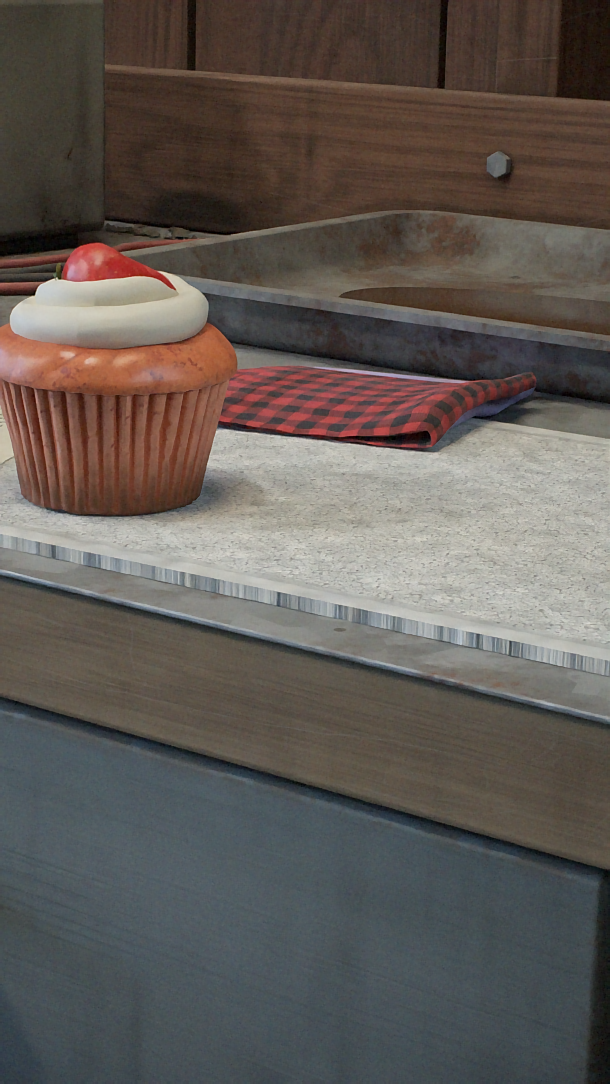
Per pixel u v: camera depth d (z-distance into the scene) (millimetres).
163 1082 646
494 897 564
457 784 559
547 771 542
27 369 658
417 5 1319
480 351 889
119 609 613
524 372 880
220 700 598
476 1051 577
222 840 614
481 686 546
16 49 1170
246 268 1087
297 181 1256
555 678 553
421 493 710
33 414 667
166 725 611
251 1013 621
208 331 678
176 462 676
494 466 747
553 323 1008
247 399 806
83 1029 661
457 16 1305
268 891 608
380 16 1335
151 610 603
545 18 1169
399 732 566
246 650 589
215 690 599
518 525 675
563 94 1180
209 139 1286
